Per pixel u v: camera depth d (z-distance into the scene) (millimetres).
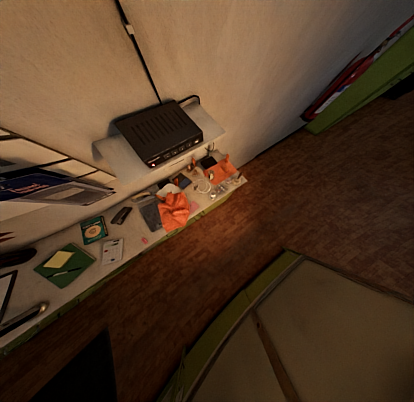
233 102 615
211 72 445
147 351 1231
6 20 257
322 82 1114
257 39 476
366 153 1968
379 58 1507
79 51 290
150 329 1266
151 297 1333
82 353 1241
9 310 618
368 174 1854
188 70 399
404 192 1766
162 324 1273
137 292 1347
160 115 384
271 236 1546
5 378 1245
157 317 1288
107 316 1302
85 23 278
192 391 937
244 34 438
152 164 359
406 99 2249
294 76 782
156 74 363
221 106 586
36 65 285
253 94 663
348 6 670
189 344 1237
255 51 500
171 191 770
